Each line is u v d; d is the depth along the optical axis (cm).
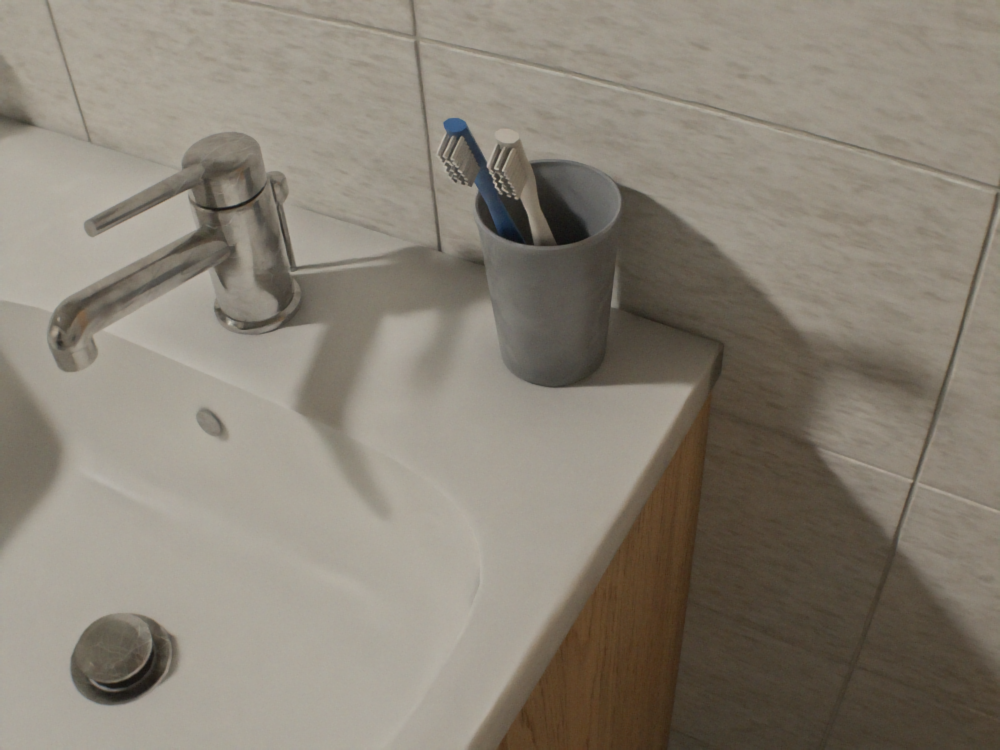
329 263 69.0
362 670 63.5
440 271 67.9
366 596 65.9
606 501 55.3
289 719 61.7
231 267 62.0
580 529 54.2
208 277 68.9
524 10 54.7
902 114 48.1
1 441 74.9
